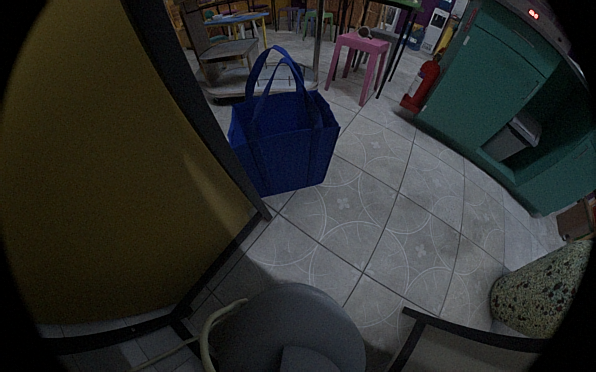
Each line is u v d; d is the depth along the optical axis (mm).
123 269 202
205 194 341
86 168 110
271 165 522
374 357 365
